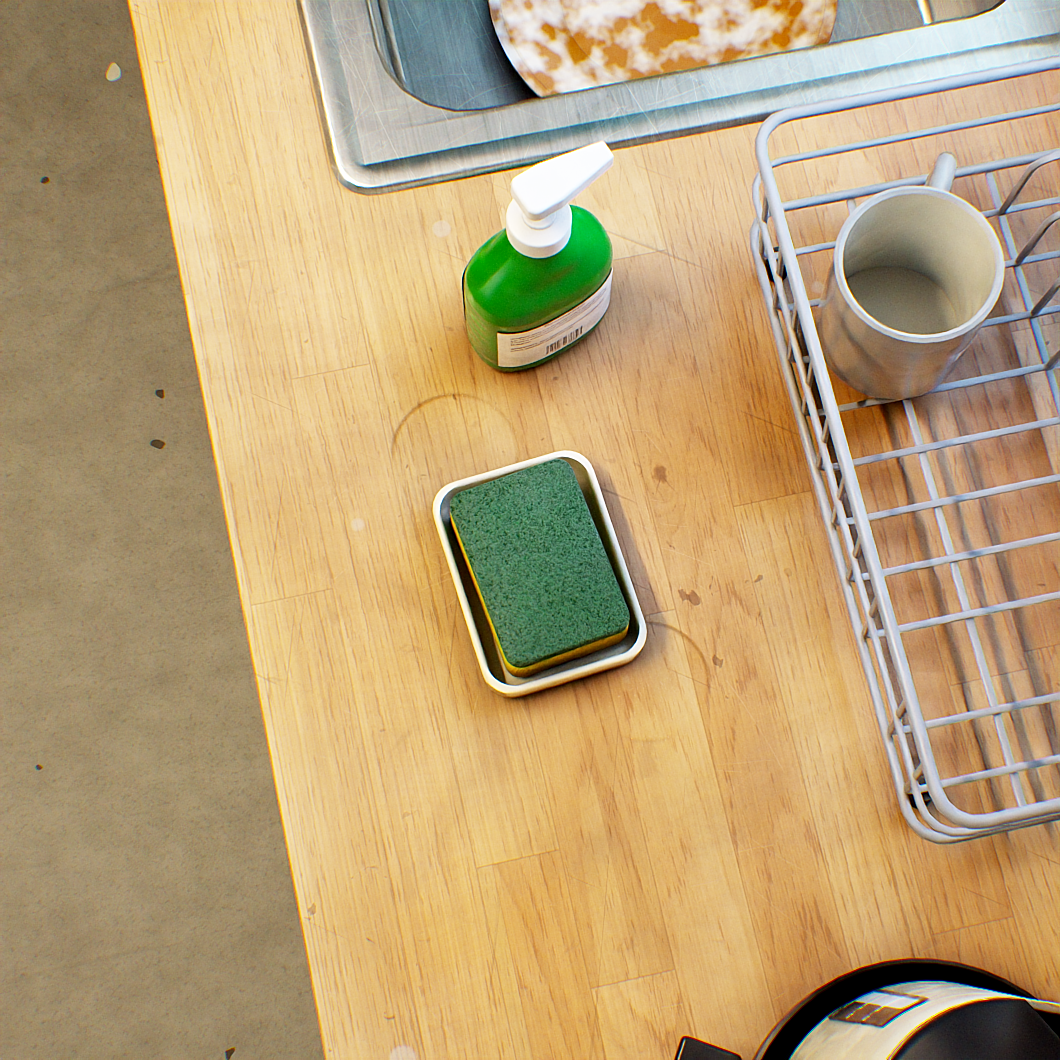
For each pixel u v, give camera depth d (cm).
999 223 117.7
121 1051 191.4
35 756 198.7
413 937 105.6
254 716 200.4
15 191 214.9
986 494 110.7
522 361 112.4
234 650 202.1
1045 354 113.3
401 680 109.3
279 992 193.2
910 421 112.0
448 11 139.4
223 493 111.9
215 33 119.6
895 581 111.6
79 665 201.3
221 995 193.0
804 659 110.3
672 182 117.8
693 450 113.4
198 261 115.6
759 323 115.6
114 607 203.0
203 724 200.0
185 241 115.9
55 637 202.0
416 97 118.7
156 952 193.9
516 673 108.0
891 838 107.8
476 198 117.2
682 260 116.5
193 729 199.9
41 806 197.4
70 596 203.2
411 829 107.1
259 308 114.9
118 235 213.9
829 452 113.6
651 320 115.4
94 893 195.3
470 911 106.1
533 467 109.1
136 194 215.3
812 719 109.4
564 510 108.4
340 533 111.5
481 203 117.1
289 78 118.9
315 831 107.0
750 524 112.3
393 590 110.7
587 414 113.8
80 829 196.9
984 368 115.2
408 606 110.4
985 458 113.7
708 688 109.7
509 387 114.1
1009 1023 83.7
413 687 109.2
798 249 114.3
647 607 110.8
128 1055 191.3
